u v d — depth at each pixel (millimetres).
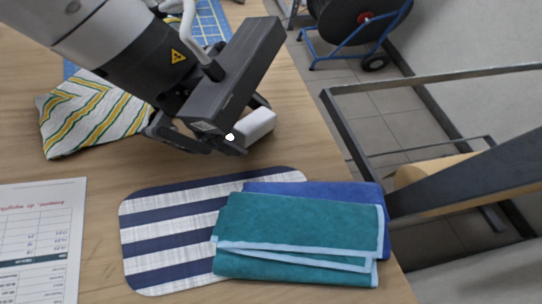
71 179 312
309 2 1445
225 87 203
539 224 1179
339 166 354
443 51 1397
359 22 1368
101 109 353
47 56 394
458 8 1269
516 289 596
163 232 293
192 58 239
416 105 1582
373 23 1412
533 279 637
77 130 329
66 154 325
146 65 219
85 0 183
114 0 194
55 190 305
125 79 226
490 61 1197
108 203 304
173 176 326
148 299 265
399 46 1664
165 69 227
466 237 1233
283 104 393
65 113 328
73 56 207
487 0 1147
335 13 1311
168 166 331
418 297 707
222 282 277
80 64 217
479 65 1246
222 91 202
